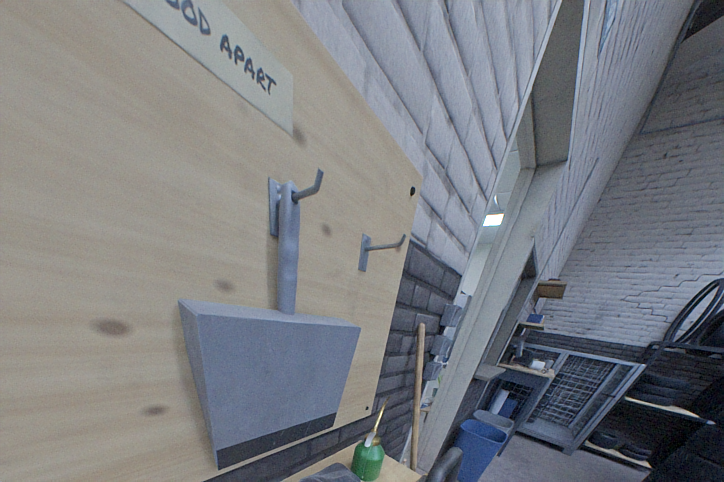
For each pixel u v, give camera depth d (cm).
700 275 247.2
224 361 23.3
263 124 21.2
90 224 16.6
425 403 237.6
